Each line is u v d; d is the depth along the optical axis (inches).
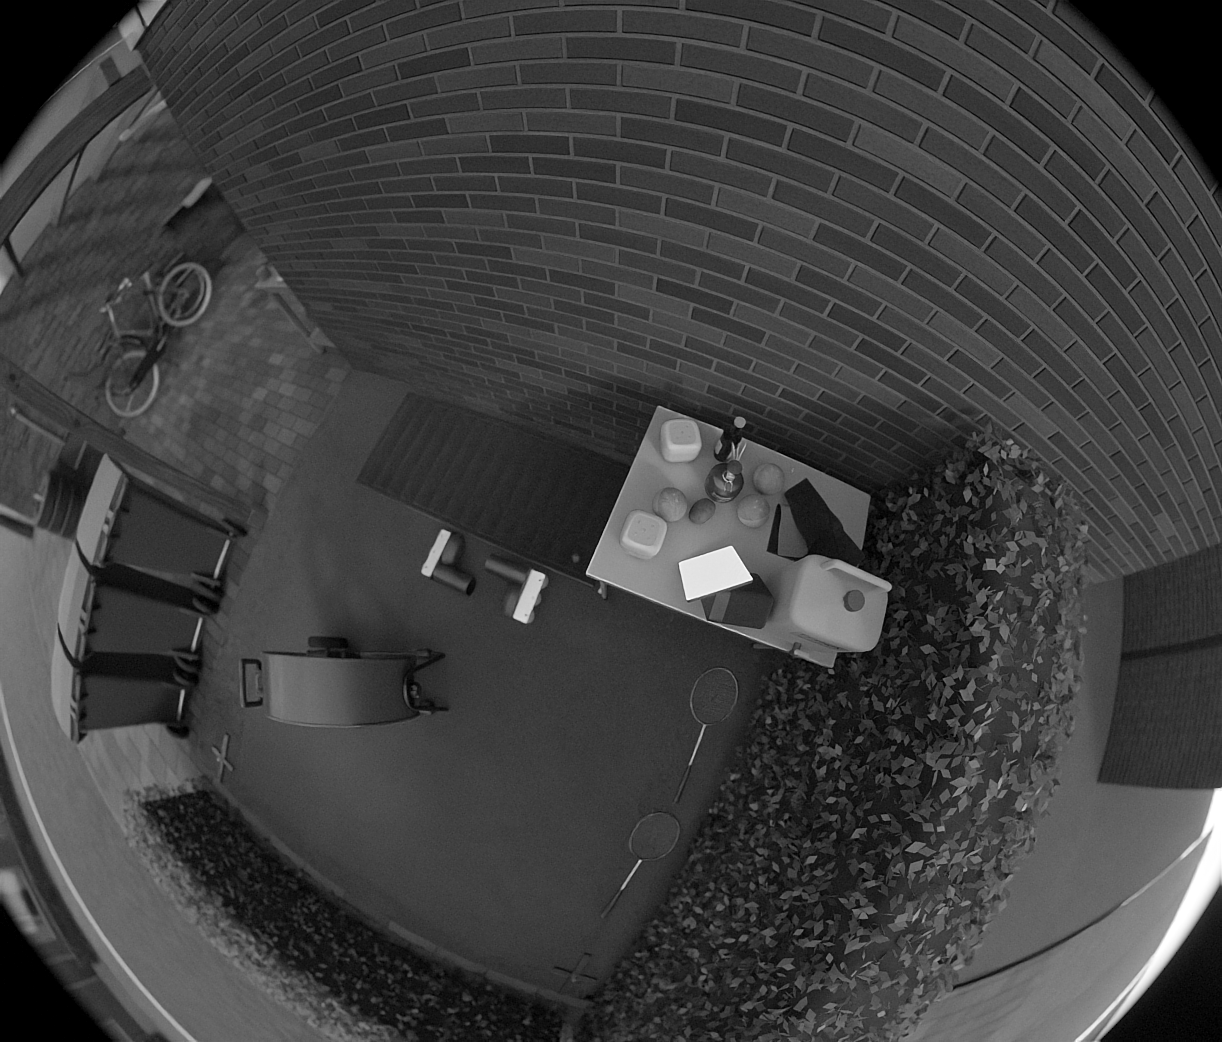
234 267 112.78
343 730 64.81
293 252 46.18
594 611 71.40
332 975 31.40
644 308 41.61
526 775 63.49
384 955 43.49
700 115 18.55
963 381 28.72
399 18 10.85
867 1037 12.24
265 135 21.43
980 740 22.10
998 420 29.59
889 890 20.05
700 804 61.62
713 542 46.16
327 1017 23.60
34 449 44.60
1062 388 20.50
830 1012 14.80
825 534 45.31
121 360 69.70
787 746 51.97
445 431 80.26
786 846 37.14
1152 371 10.11
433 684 67.83
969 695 22.32
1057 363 19.10
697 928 39.76
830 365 37.34
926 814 21.48
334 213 36.76
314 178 30.06
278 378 88.80
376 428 82.34
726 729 65.37
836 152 17.00
